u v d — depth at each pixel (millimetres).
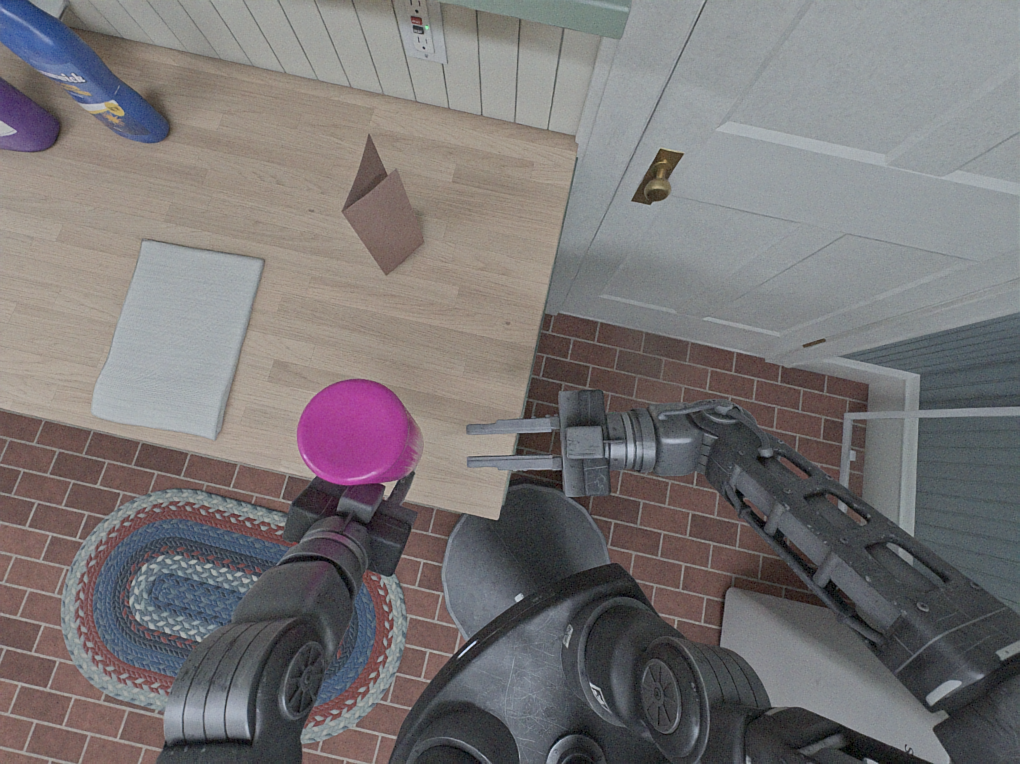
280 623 241
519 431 414
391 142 716
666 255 1091
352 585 305
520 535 1294
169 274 656
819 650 1054
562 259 1186
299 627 246
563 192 709
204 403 617
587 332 1681
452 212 696
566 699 564
